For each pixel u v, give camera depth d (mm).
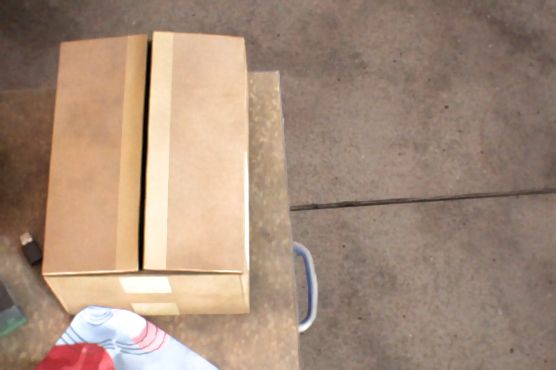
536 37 2291
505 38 2290
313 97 2236
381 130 2205
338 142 2195
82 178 1075
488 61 2267
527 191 2148
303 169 2172
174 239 1041
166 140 1081
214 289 1082
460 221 2124
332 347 2027
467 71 2258
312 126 2210
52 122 1256
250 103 1262
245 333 1153
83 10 2329
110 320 1154
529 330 2034
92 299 1109
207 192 1065
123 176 1070
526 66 2262
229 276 1045
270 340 1150
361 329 2040
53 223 1059
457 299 2061
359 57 2273
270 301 1167
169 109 1095
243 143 1092
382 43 2286
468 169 2168
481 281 2075
